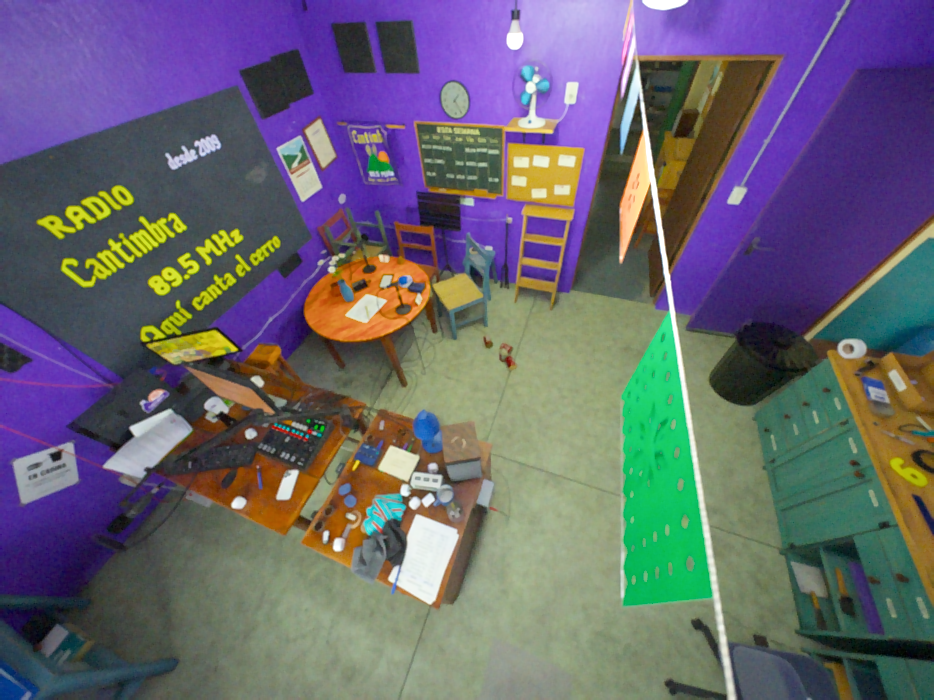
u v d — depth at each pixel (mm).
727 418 2595
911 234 2170
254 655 1848
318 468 1768
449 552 1480
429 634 1862
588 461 2440
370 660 1807
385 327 2432
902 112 1730
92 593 2083
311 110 2887
